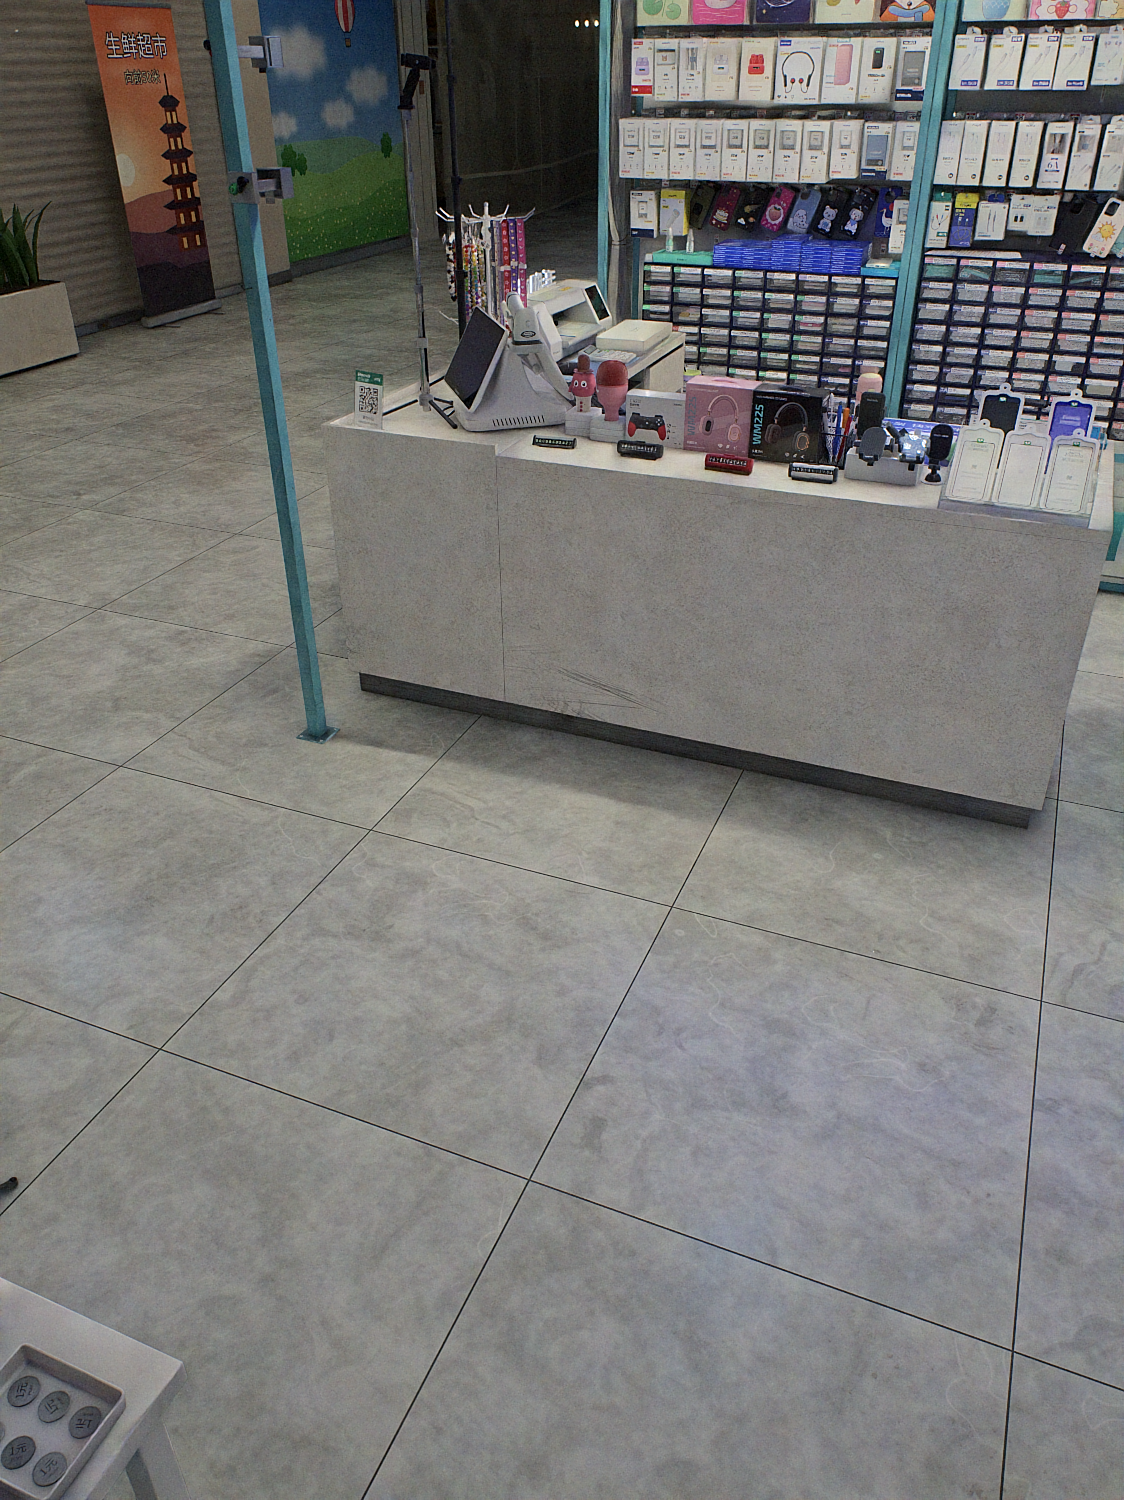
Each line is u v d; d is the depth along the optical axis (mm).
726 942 2504
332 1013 2324
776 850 2793
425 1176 1984
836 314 4057
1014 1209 1922
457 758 3166
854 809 2943
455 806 2963
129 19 7513
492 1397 1656
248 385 6786
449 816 2924
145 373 7057
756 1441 1602
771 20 3819
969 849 2792
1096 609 3994
